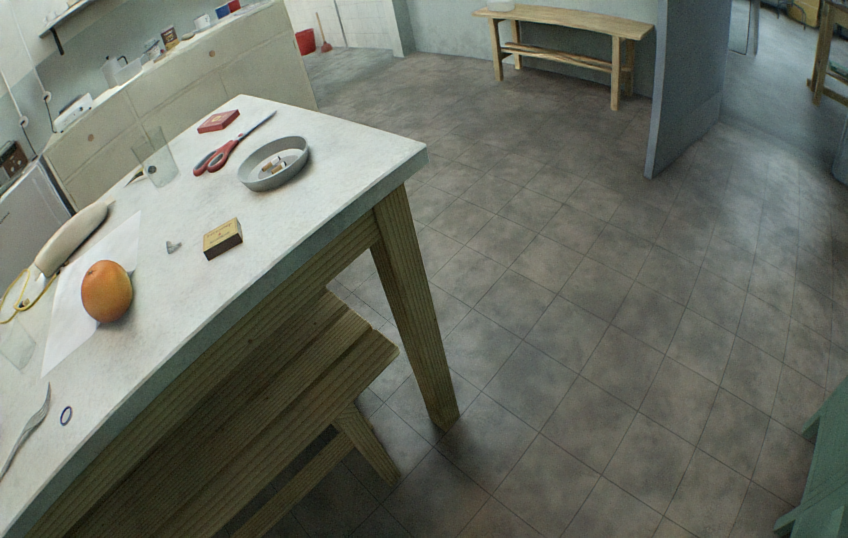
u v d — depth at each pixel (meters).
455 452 0.990
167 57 1.482
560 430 0.965
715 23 1.285
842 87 1.932
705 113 1.598
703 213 1.348
